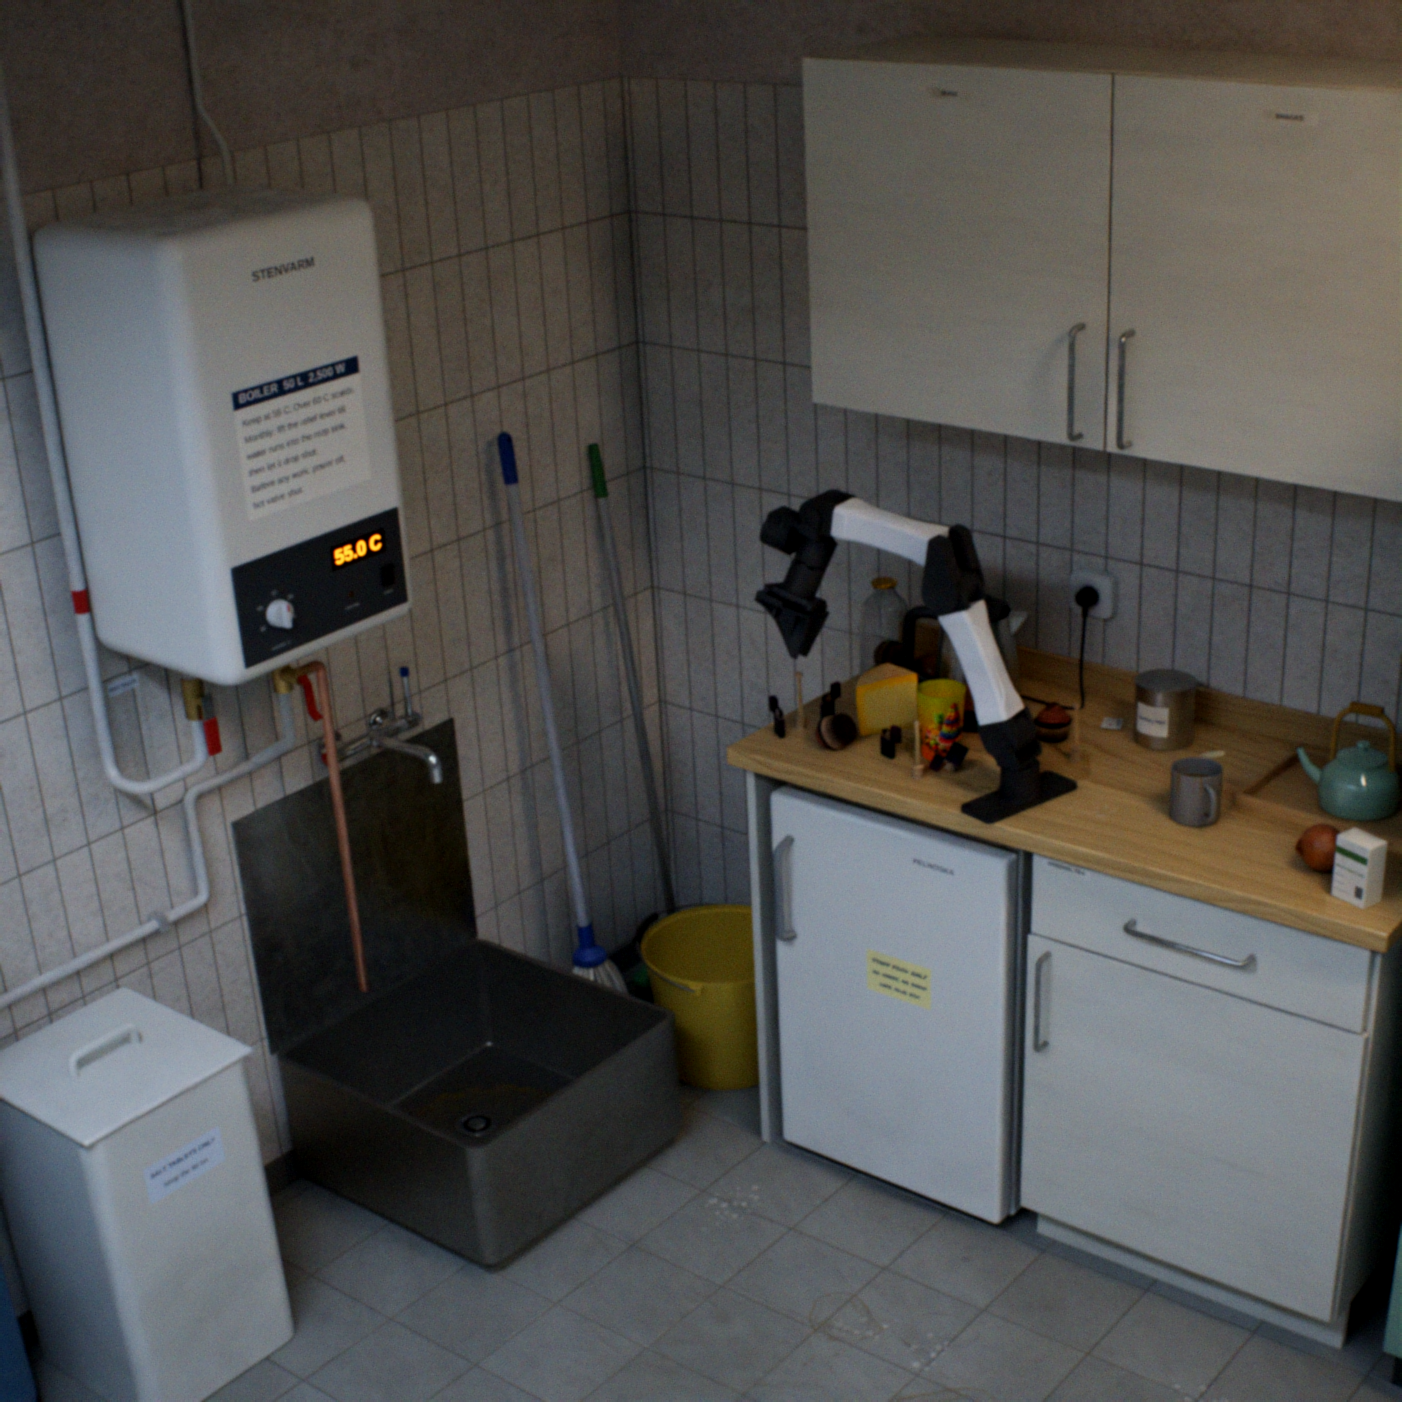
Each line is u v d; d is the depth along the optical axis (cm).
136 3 310.4
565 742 430.7
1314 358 298.3
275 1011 382.7
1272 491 345.5
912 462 388.7
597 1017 406.2
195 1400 338.8
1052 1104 352.0
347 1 341.8
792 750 363.9
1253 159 292.9
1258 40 318.6
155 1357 329.6
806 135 338.0
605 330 411.1
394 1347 352.1
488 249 381.1
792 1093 391.1
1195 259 304.1
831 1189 388.7
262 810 369.1
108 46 308.5
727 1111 413.4
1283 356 301.1
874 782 351.0
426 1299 363.6
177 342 289.3
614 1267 370.1
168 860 355.3
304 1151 389.5
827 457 400.4
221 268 290.7
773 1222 380.3
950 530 333.6
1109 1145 347.5
